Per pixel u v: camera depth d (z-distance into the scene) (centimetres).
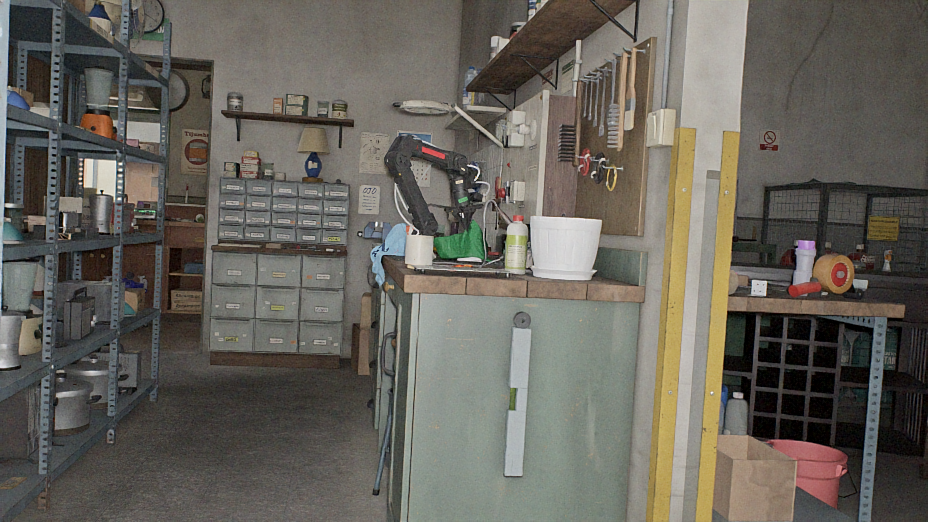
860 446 375.0
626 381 214.0
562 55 305.3
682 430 198.9
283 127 575.4
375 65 581.9
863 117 572.5
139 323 381.5
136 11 397.7
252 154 554.1
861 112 572.0
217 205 572.2
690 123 194.6
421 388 206.4
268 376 510.5
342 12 576.6
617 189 232.1
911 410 397.6
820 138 568.8
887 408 518.5
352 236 586.6
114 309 356.7
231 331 534.1
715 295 197.7
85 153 416.0
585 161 264.2
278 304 537.4
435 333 206.1
